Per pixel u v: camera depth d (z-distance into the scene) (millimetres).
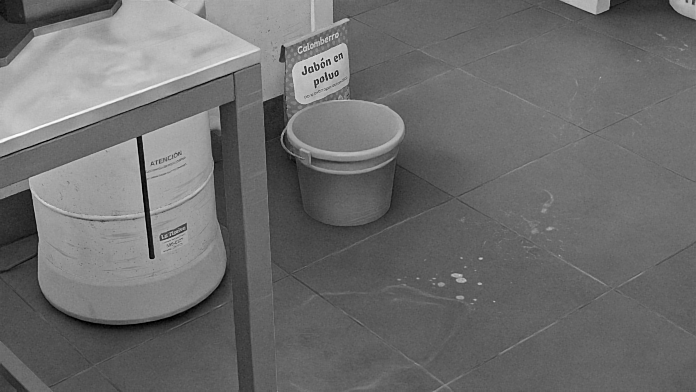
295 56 2864
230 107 1303
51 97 1197
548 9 3727
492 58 3458
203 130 2398
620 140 3071
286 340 2437
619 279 2591
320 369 2363
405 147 3055
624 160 2991
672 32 3583
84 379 2347
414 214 2805
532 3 3765
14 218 2709
